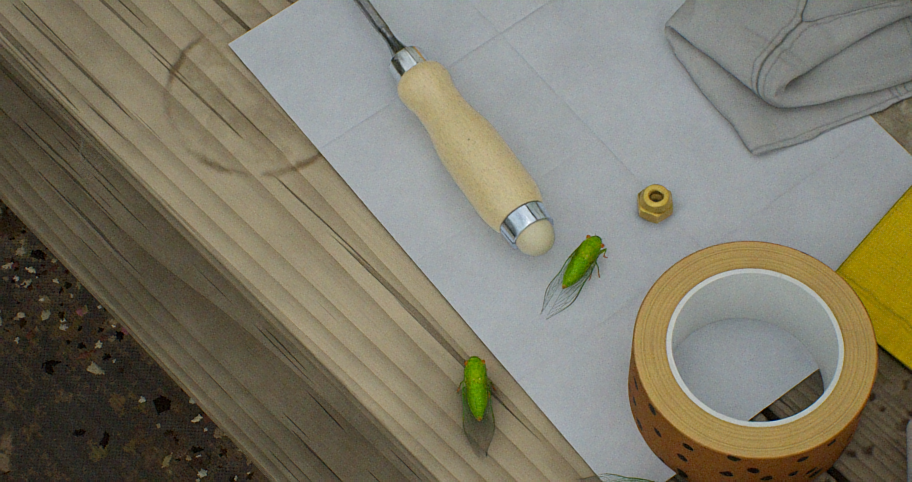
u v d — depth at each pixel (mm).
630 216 986
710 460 884
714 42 1008
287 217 993
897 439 927
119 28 1051
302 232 989
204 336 1560
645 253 976
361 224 990
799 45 1008
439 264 976
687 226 983
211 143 1015
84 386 1762
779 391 939
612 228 983
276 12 1053
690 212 986
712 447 874
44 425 1745
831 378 912
